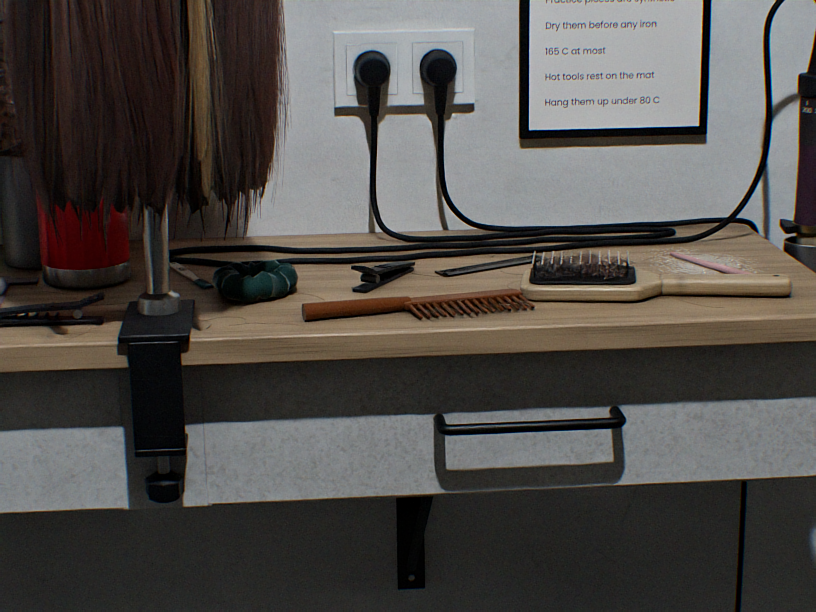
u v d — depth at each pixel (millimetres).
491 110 1716
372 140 1676
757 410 1432
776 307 1403
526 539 1850
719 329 1370
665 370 1414
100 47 1236
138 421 1334
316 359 1343
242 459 1399
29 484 1387
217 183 1305
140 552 1810
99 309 1427
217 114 1273
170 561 1817
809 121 1620
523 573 1861
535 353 1398
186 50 1243
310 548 1828
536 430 1378
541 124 1713
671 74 1711
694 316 1377
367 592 1849
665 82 1713
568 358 1402
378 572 1844
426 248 1647
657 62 1707
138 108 1249
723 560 1881
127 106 1250
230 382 1379
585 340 1361
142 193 1282
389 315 1394
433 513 1831
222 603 1836
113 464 1389
